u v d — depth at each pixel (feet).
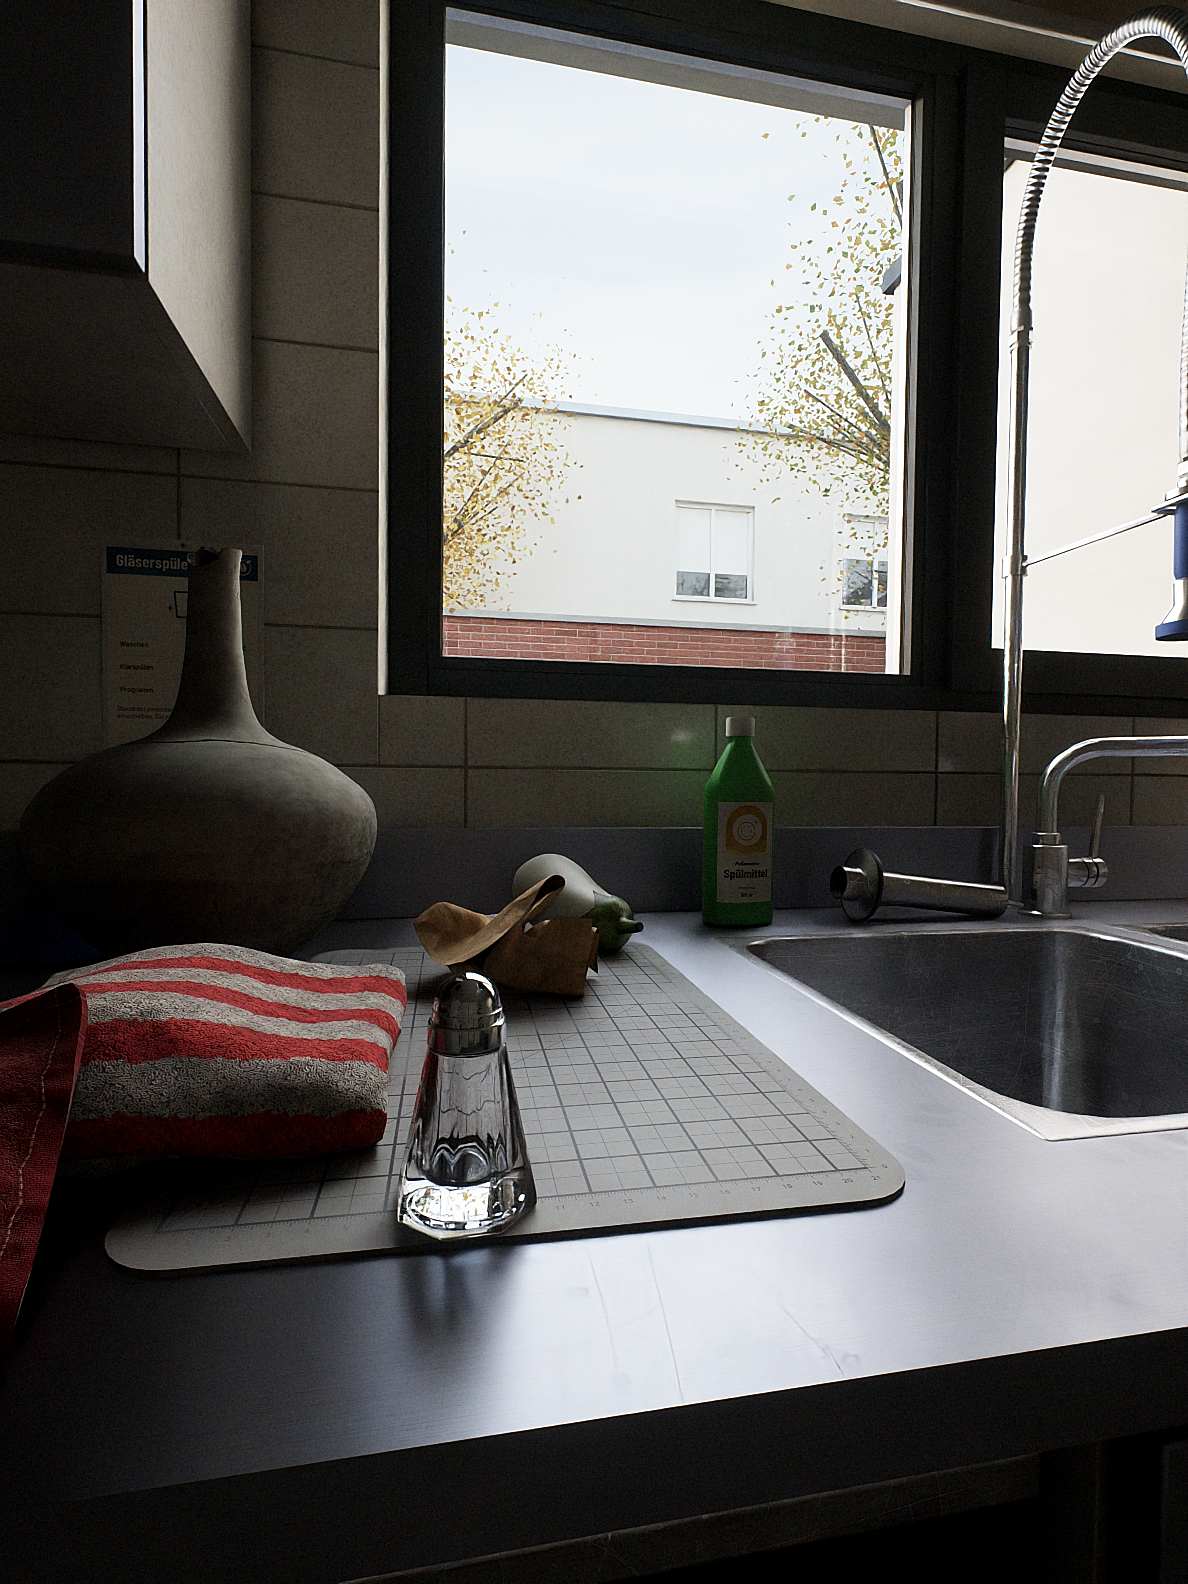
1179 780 3.475
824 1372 0.674
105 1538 0.554
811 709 3.115
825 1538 0.742
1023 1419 0.703
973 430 3.675
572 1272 0.806
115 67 1.629
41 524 2.558
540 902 1.736
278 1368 0.673
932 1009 2.579
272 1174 0.980
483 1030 0.881
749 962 2.164
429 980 1.909
